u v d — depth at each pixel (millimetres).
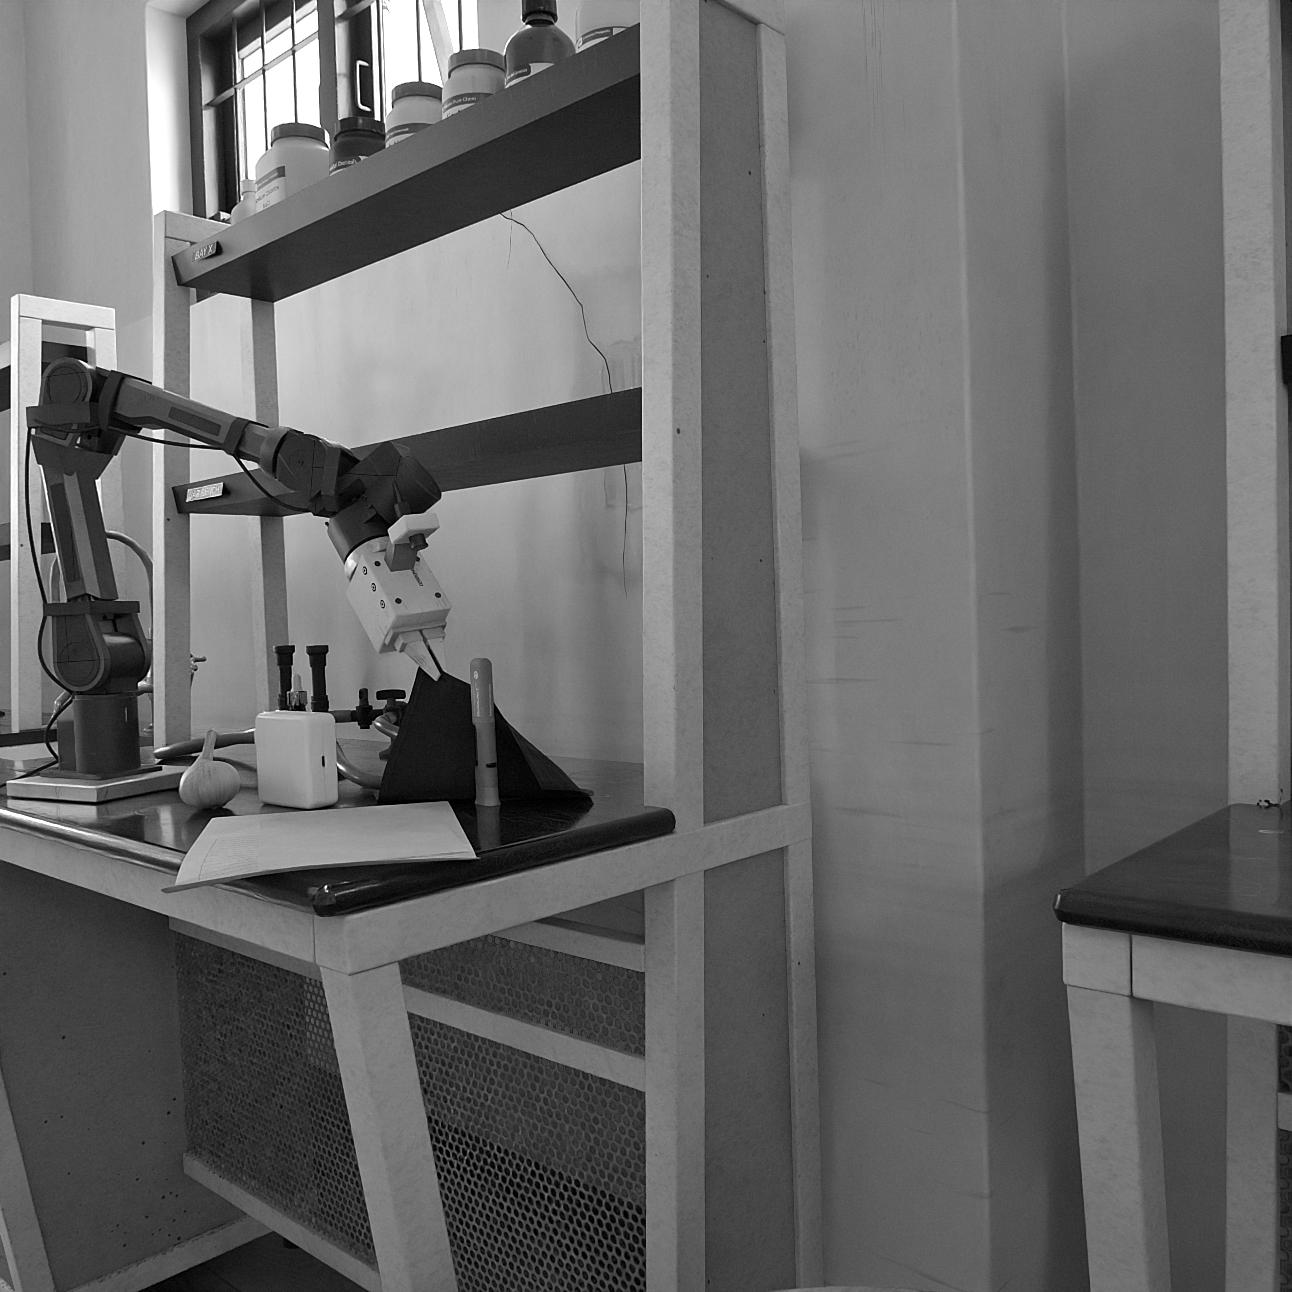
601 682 1748
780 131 1135
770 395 1129
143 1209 1640
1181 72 1157
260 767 1114
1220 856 751
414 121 1357
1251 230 930
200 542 2559
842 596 1168
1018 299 1145
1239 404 937
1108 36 1203
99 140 2814
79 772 1224
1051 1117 1198
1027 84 1166
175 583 1675
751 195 1111
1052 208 1208
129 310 2743
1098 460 1234
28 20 3080
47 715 2405
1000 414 1114
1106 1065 692
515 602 1869
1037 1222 1174
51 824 1060
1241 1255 936
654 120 1028
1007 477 1124
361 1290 1694
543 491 1812
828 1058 1206
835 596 1173
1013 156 1140
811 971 1168
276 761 1097
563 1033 1116
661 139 1023
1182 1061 1205
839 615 1171
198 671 2594
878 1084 1167
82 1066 1580
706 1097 1056
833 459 1167
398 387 2049
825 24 1147
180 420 1191
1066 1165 1228
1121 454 1218
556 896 907
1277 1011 619
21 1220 1511
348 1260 1389
